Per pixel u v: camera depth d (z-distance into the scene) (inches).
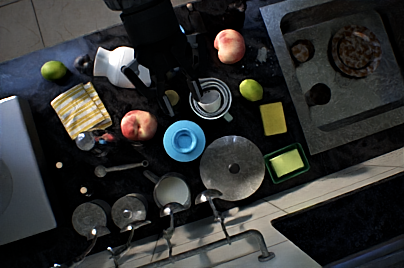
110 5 18.71
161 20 19.24
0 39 72.15
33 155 35.67
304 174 41.11
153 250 32.40
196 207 40.21
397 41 48.23
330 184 35.70
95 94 39.94
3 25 72.32
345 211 28.07
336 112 48.80
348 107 48.94
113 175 39.82
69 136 39.72
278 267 19.21
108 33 40.50
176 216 40.03
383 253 27.78
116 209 35.68
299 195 35.56
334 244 27.90
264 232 26.82
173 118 40.51
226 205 40.41
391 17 47.76
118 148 38.44
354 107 48.99
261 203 37.90
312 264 18.08
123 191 39.81
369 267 27.66
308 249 27.75
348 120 45.87
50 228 35.38
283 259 20.13
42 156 37.79
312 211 27.91
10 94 39.52
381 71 49.49
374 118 41.81
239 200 40.53
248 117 41.02
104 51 35.41
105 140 32.78
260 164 37.34
